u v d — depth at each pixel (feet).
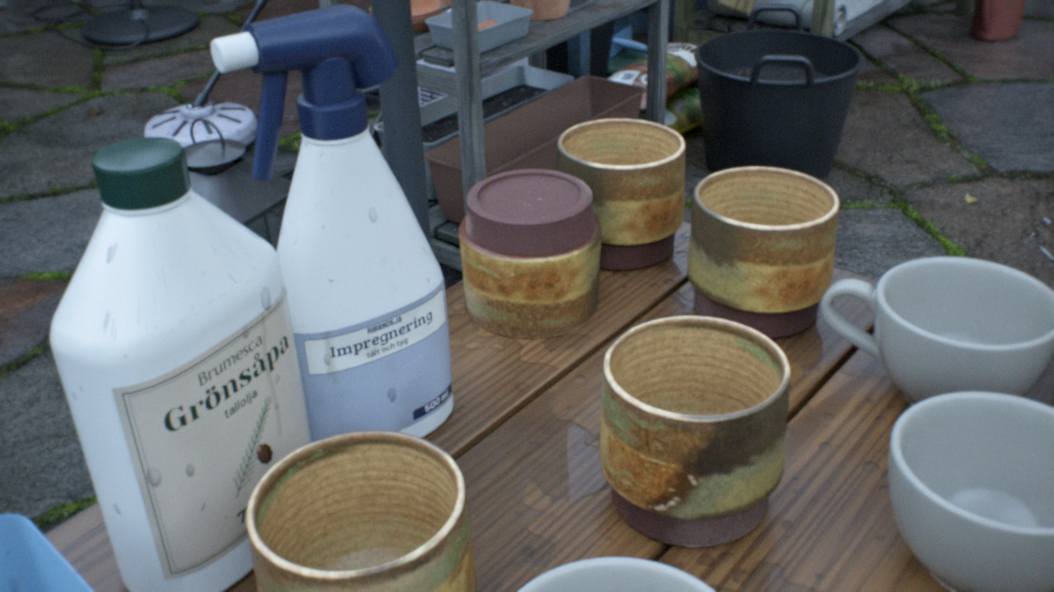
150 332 1.382
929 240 7.894
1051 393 1.994
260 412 1.581
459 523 1.383
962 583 1.506
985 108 10.077
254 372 1.549
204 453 1.503
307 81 1.607
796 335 2.188
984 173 8.845
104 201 1.391
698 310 2.252
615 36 11.320
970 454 1.685
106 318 1.369
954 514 1.437
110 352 1.365
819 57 9.130
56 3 14.211
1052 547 1.406
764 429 1.574
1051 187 8.610
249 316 1.514
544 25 7.192
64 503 5.700
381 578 1.304
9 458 6.043
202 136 9.469
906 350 1.847
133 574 1.584
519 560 1.668
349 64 1.610
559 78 8.582
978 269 2.008
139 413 1.411
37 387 6.637
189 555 1.550
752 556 1.660
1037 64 11.087
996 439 1.669
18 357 6.930
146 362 1.386
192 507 1.520
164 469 1.467
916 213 8.240
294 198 1.682
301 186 1.668
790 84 8.118
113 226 1.390
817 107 8.296
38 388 6.627
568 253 2.126
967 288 2.027
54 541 1.737
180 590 1.574
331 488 1.556
